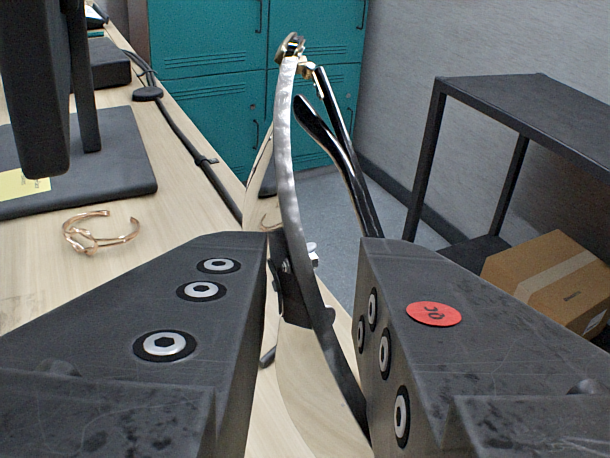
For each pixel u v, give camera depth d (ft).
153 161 1.602
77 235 1.238
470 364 0.196
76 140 1.627
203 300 0.244
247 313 0.233
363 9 6.377
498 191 5.600
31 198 1.303
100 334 0.205
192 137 1.774
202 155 1.605
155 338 0.202
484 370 0.191
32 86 0.667
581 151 2.824
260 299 0.323
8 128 1.706
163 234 1.266
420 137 6.660
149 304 0.237
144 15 5.380
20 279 1.080
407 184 7.178
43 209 1.299
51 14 0.715
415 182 4.396
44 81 0.672
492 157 5.560
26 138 0.706
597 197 4.383
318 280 1.155
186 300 0.244
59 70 0.796
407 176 7.133
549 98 3.719
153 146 1.697
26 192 1.327
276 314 1.053
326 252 6.233
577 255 4.141
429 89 6.250
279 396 0.877
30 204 1.282
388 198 7.458
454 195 6.318
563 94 3.891
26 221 1.276
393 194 7.489
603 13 3.775
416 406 0.177
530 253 4.122
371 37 7.069
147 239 1.244
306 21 6.224
